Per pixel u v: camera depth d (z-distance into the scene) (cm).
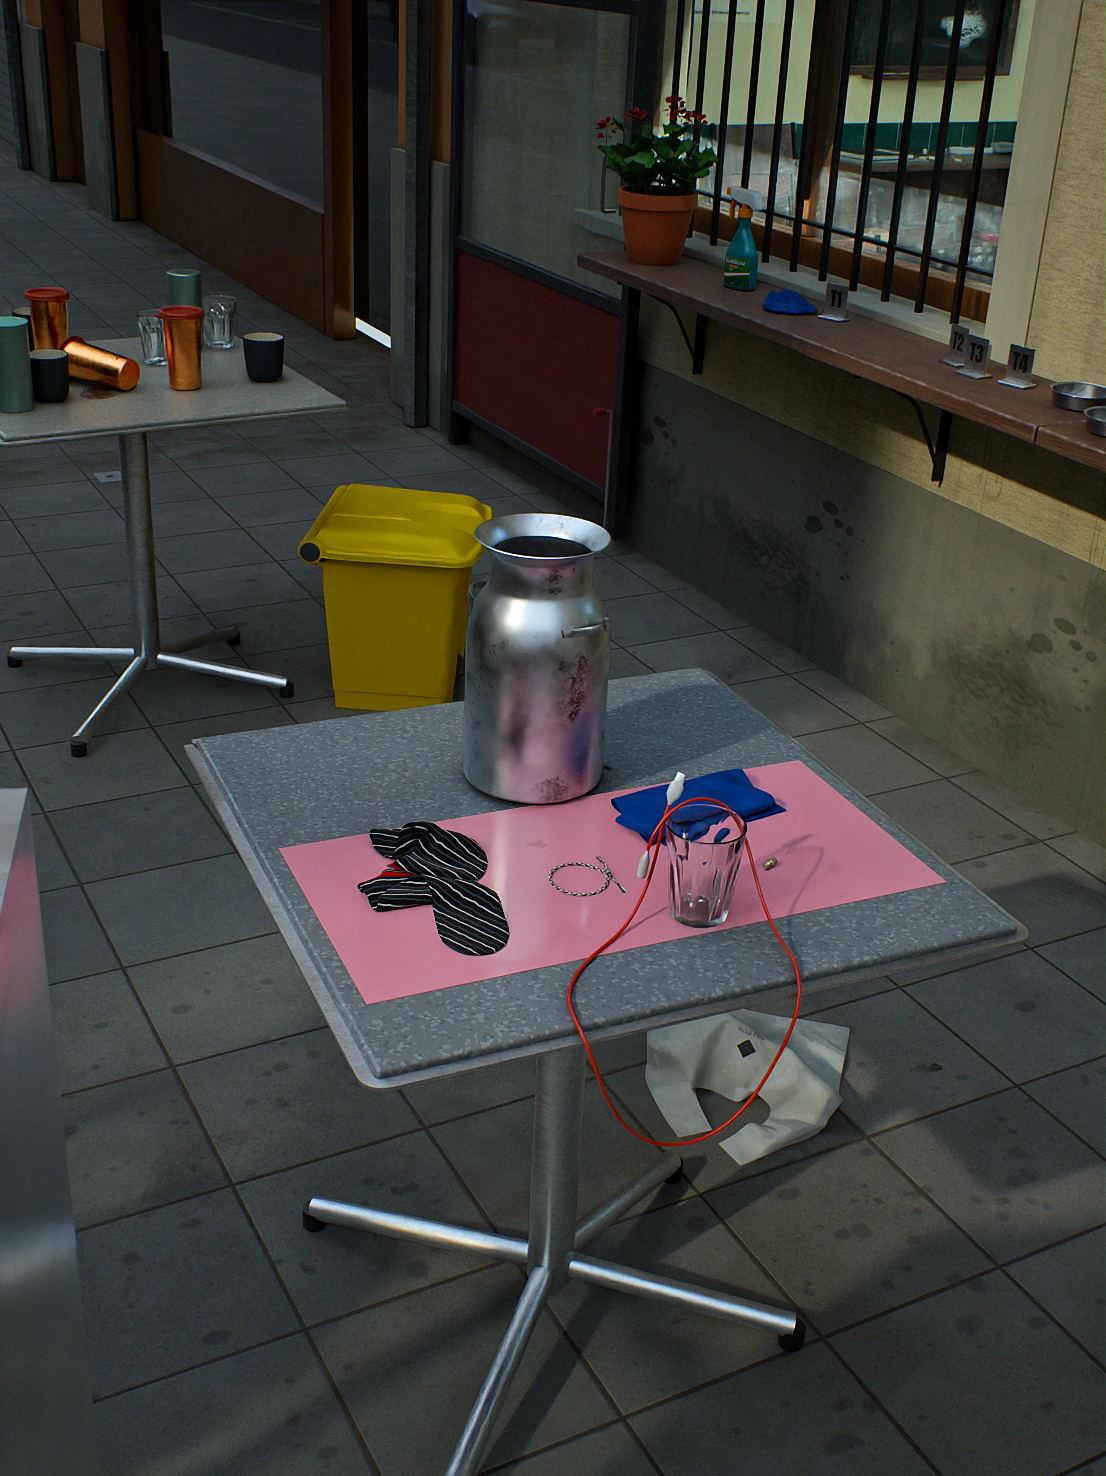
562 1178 207.0
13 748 357.3
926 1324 220.4
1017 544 346.7
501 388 532.4
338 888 173.3
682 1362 212.7
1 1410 58.2
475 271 534.9
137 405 336.1
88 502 505.0
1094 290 317.1
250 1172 241.0
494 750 189.1
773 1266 228.7
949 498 363.5
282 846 180.7
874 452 383.6
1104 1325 221.7
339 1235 230.3
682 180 403.1
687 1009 158.6
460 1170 243.4
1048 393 315.0
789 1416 205.7
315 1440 199.3
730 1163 247.4
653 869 169.7
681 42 432.6
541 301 498.6
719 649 424.0
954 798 356.1
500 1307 219.7
